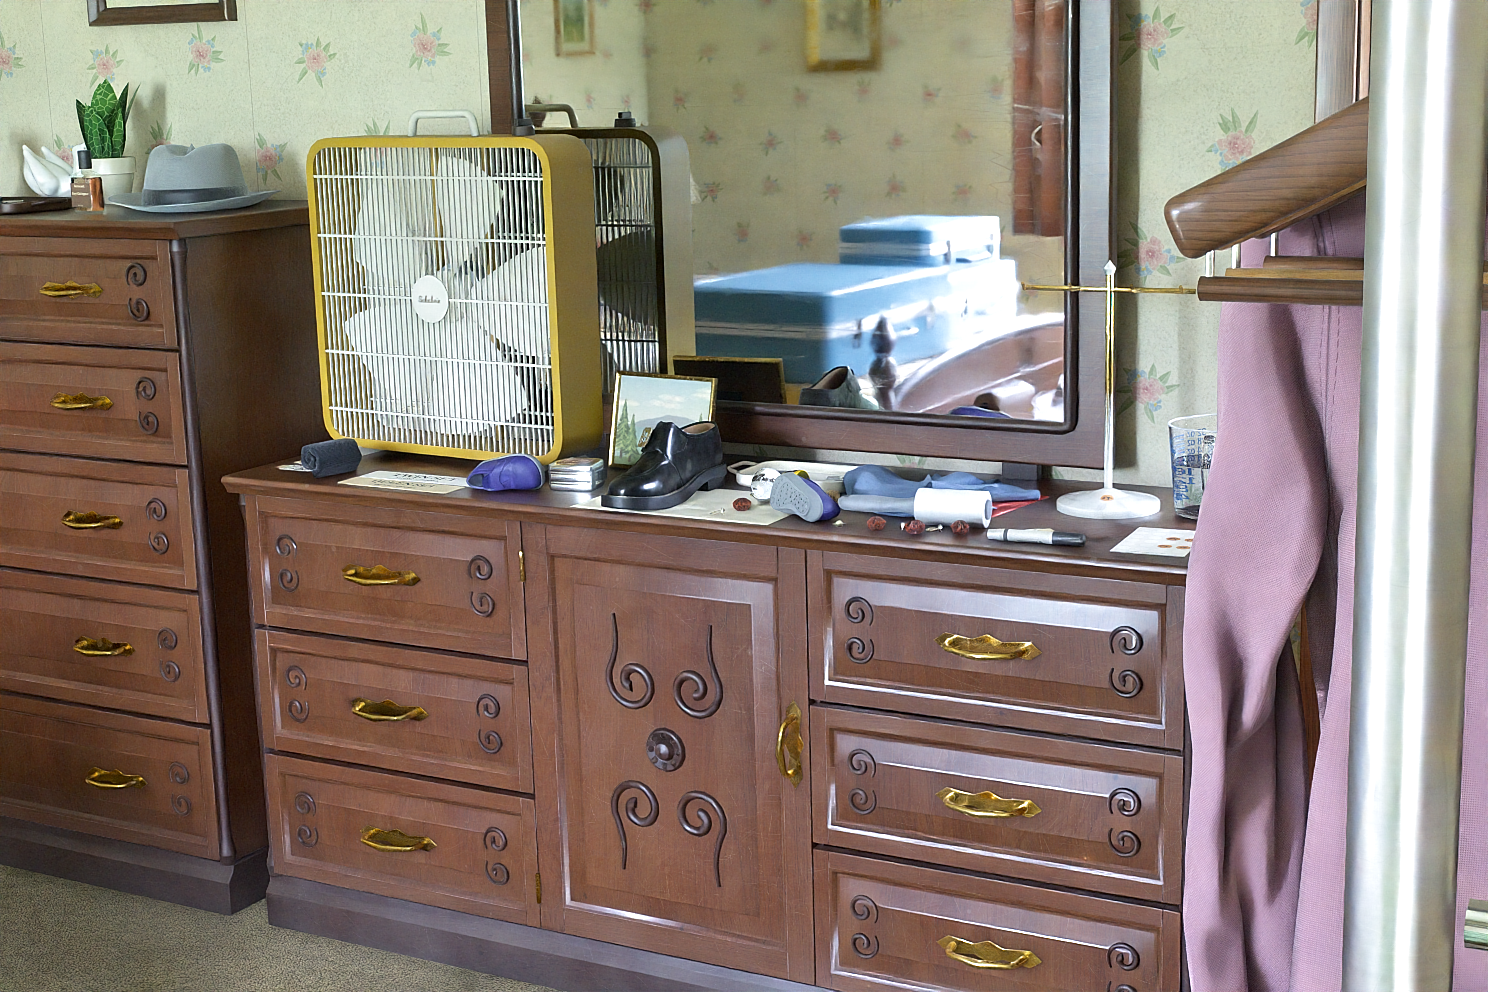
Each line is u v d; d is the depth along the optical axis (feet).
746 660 10.274
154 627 12.195
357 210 11.797
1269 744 3.717
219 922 12.231
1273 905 3.730
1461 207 1.222
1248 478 3.530
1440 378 1.240
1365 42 9.909
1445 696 1.283
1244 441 3.521
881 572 9.817
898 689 9.903
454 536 11.028
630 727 10.687
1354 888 1.329
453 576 11.054
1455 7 1.197
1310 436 3.517
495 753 11.160
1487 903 1.313
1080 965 9.711
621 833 10.824
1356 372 3.417
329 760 11.797
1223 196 3.071
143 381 11.878
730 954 10.652
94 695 12.537
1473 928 1.307
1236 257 3.225
